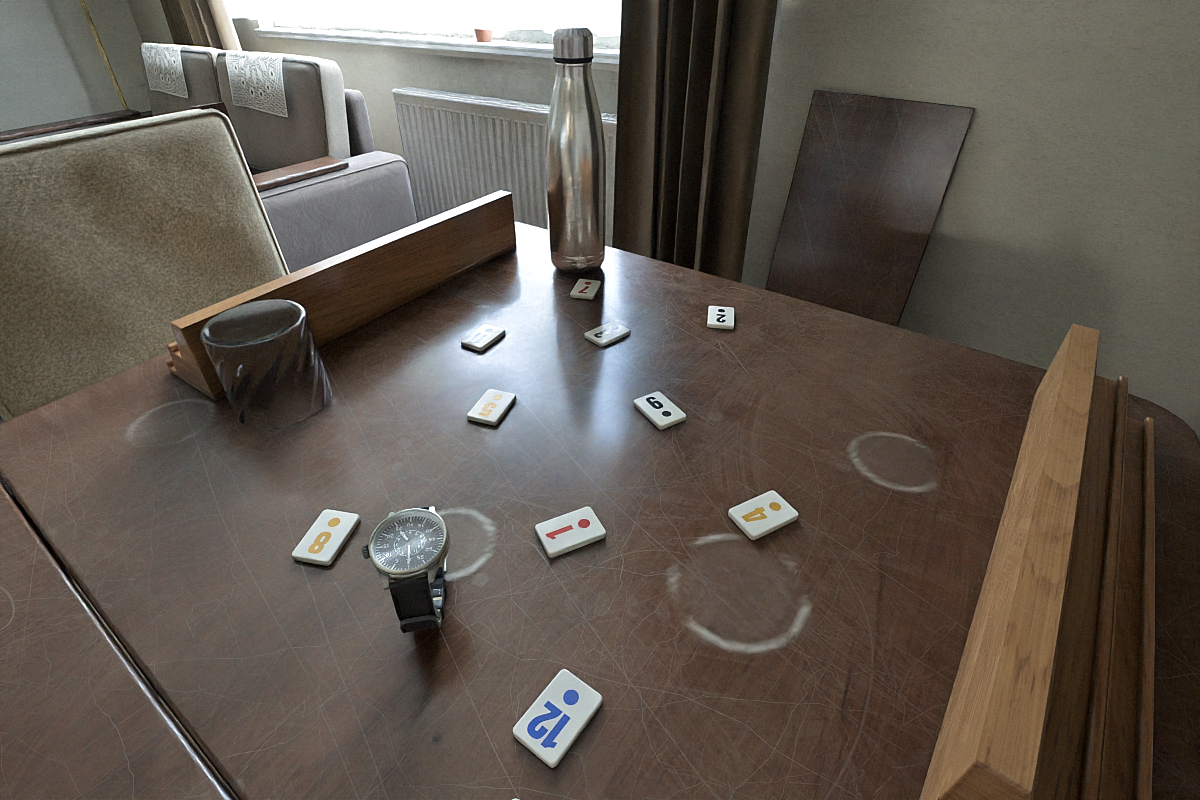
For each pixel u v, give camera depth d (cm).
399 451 46.3
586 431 48.2
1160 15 100.1
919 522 40.1
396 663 32.1
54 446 46.7
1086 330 46.5
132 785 27.0
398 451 46.3
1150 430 45.8
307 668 31.8
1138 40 103.3
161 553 38.1
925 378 54.2
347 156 189.9
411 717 29.8
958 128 123.8
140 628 33.7
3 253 67.2
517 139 188.7
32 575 36.6
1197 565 36.9
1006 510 39.4
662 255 159.7
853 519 40.4
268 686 31.0
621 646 32.9
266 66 186.3
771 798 26.7
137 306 79.9
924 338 60.0
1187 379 123.5
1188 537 38.8
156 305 81.9
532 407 50.8
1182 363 122.7
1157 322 122.0
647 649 32.8
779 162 153.1
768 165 155.2
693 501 41.9
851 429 48.3
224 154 84.4
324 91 176.6
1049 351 137.1
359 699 30.5
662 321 62.9
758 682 31.2
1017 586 27.2
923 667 31.8
